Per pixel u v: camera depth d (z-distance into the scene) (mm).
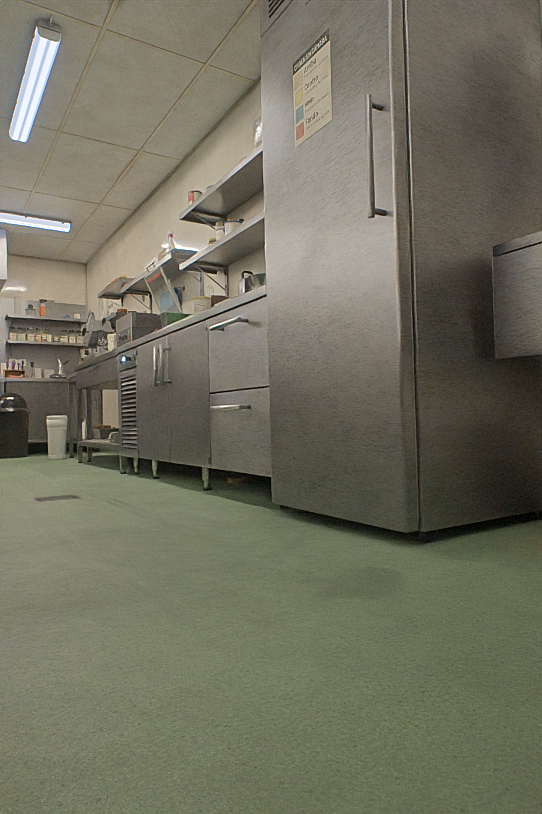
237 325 2336
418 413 1533
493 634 900
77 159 4530
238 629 950
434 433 1559
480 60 1725
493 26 1766
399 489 1508
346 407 1697
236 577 1262
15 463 5142
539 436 1821
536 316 1534
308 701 704
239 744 615
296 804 517
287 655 841
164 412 3077
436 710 674
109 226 6101
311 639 899
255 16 2970
